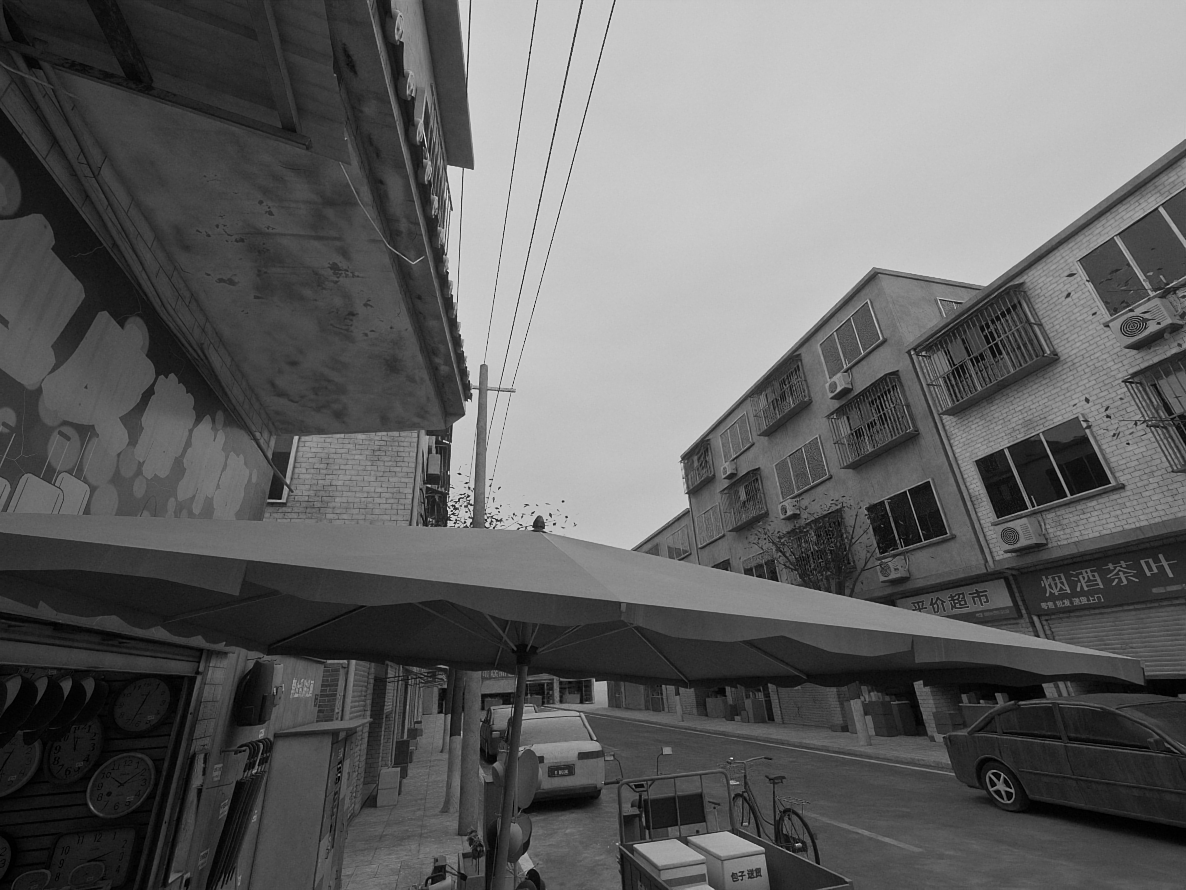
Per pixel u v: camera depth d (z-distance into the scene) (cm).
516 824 387.5
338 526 170.9
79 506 192.1
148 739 294.6
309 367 349.8
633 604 114.4
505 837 212.0
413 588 104.0
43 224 168.3
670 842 402.7
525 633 246.5
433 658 367.2
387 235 275.9
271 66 148.5
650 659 377.6
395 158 242.9
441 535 201.1
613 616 112.8
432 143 433.2
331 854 480.6
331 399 388.9
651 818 418.1
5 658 172.6
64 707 225.8
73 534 99.6
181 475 263.2
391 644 348.6
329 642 345.8
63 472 183.2
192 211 231.4
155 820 277.9
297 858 422.1
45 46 162.5
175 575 94.9
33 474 170.2
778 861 374.9
